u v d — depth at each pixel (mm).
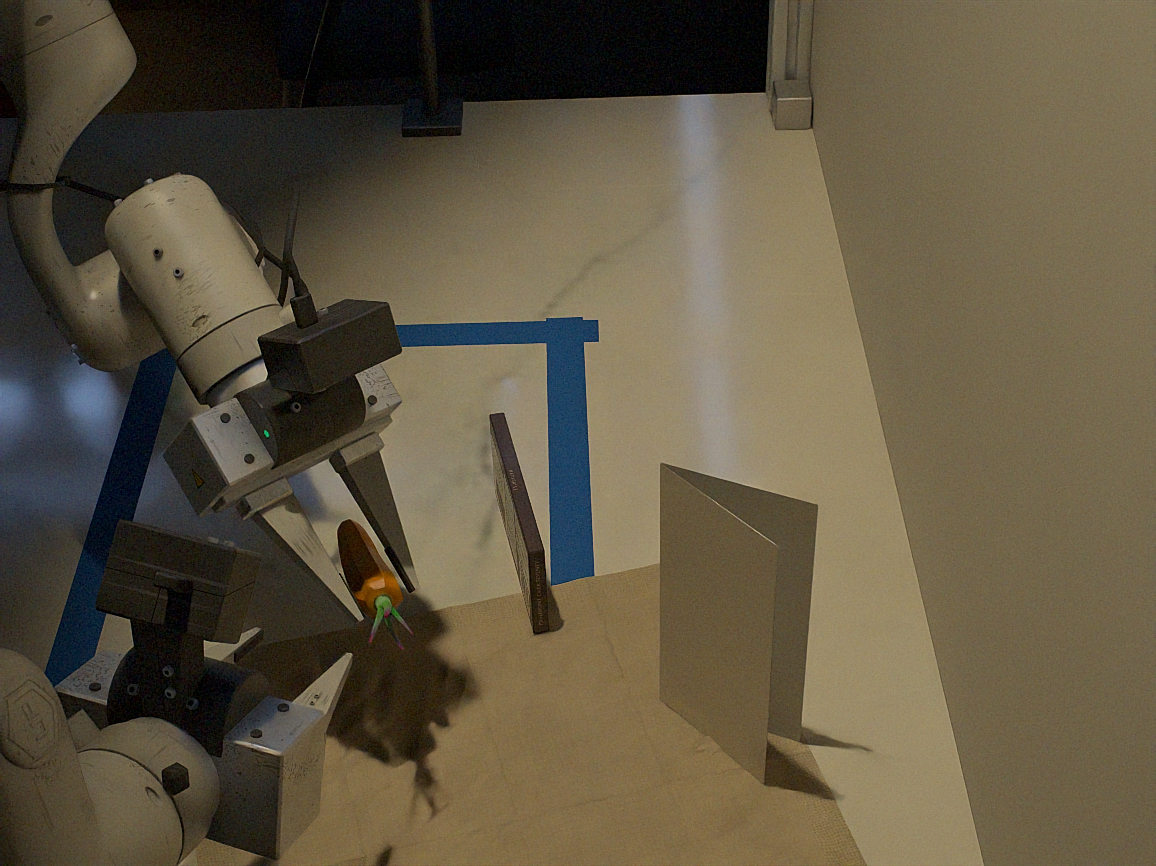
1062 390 887
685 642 1153
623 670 1234
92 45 1125
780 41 1781
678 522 1095
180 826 857
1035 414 942
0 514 1383
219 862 1120
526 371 1504
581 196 1715
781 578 1098
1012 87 970
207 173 1769
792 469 1397
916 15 1235
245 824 902
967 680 1135
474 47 2878
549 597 1294
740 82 3656
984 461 1067
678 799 1146
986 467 1063
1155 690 754
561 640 1260
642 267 1619
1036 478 944
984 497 1070
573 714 1207
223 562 860
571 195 1717
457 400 1477
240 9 3984
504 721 1203
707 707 1168
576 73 3706
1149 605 759
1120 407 792
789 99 1778
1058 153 881
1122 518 794
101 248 1670
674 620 1152
